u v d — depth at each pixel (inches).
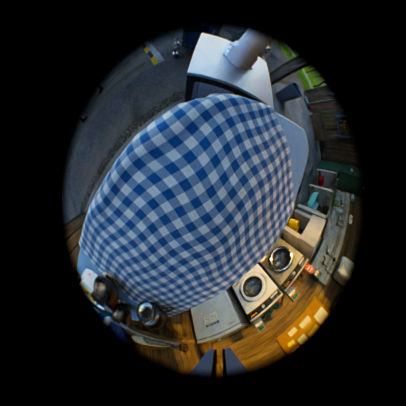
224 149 5.87
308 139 62.08
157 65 18.47
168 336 22.66
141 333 8.50
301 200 74.23
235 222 7.43
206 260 7.48
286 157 7.83
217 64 8.75
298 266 38.36
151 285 6.47
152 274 6.27
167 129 4.42
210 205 6.46
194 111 4.61
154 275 6.35
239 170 6.52
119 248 4.87
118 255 4.92
